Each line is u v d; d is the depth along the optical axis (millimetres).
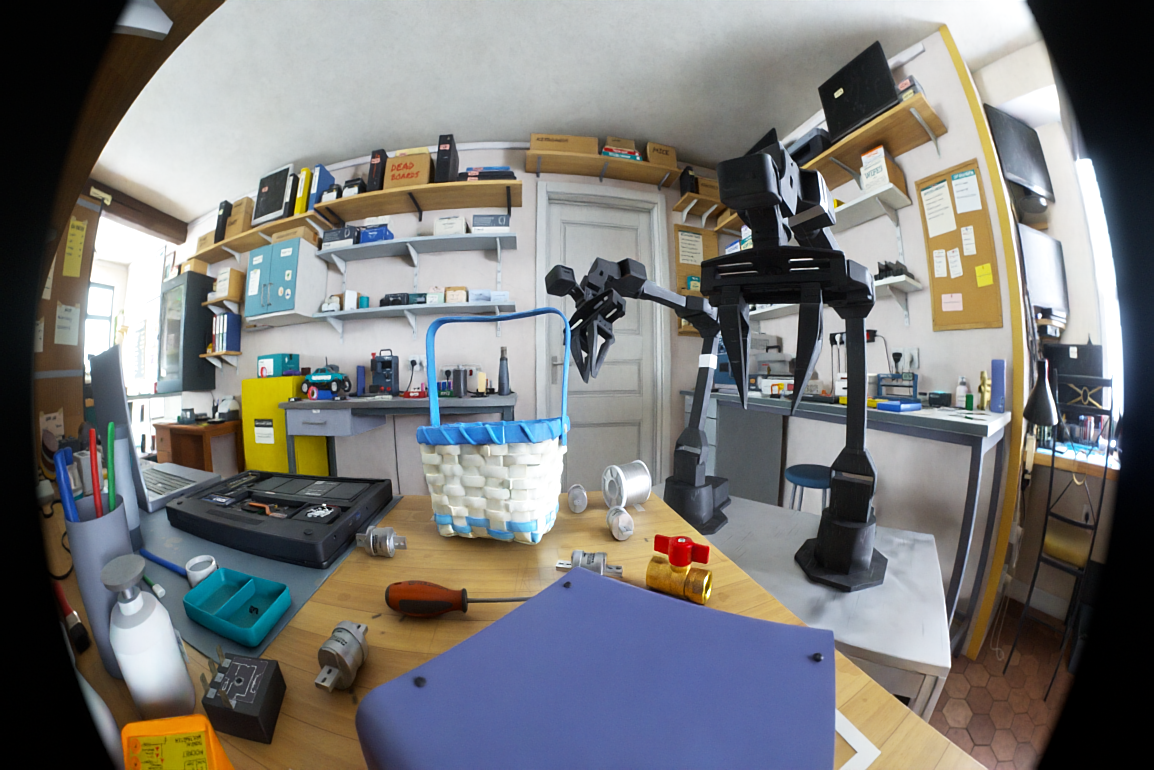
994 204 476
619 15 1181
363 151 1945
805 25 947
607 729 105
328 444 2059
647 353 2519
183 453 1470
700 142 2124
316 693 143
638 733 102
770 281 274
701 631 155
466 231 2051
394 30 1083
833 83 1107
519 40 1324
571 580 213
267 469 1592
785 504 2094
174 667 62
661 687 123
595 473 2497
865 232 1321
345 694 153
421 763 82
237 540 252
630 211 2460
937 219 827
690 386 2475
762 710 99
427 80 1481
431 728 97
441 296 1973
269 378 1581
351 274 2045
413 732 93
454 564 347
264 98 1058
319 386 1676
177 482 317
